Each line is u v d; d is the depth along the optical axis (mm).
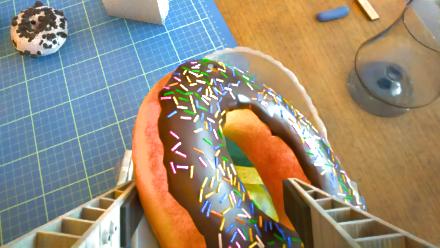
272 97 175
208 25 526
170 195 112
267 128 170
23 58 522
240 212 112
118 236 105
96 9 558
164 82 149
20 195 423
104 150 443
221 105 144
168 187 112
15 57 524
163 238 112
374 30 502
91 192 419
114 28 536
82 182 425
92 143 449
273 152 169
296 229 113
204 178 113
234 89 158
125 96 478
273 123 169
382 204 391
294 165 164
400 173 405
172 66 496
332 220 87
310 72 477
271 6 537
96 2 565
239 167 340
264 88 179
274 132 168
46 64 514
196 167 115
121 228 107
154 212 114
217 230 105
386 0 526
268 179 169
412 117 436
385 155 416
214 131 129
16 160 445
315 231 99
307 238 102
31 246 82
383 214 386
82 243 77
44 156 445
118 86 486
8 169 440
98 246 87
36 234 84
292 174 162
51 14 518
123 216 107
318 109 450
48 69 509
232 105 152
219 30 520
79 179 427
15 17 521
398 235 77
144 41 520
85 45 525
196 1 550
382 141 424
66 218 94
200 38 515
